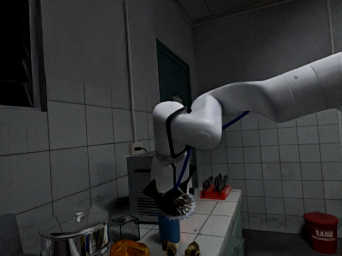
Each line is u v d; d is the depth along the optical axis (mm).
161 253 721
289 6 2502
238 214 1239
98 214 571
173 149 471
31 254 678
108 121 1202
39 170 817
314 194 2402
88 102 1075
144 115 1571
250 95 445
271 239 2383
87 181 1028
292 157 2484
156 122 458
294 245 2232
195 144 441
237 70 2718
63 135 926
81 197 988
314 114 2404
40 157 825
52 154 872
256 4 2619
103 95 1181
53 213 855
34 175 798
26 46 869
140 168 975
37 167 811
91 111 1089
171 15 2254
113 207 1182
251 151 2651
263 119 2601
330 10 2353
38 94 873
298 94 358
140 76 1569
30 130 798
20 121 768
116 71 1311
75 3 1053
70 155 951
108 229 552
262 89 393
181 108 459
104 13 1250
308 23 2430
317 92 347
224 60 2779
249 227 2658
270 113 392
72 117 978
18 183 745
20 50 839
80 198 982
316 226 2067
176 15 2398
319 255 2033
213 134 420
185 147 518
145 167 966
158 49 1881
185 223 944
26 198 765
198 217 1000
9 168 723
